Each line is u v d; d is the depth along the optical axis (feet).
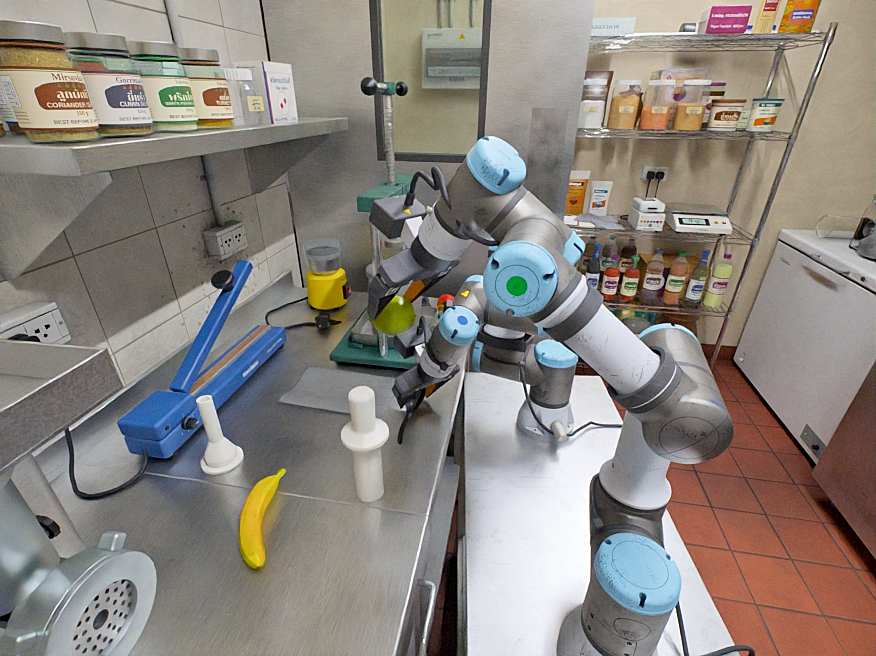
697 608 2.181
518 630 2.083
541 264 1.184
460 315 2.302
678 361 1.487
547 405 3.134
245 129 2.562
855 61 6.722
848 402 5.949
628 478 1.853
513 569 2.352
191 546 2.106
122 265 2.899
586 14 3.726
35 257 2.123
